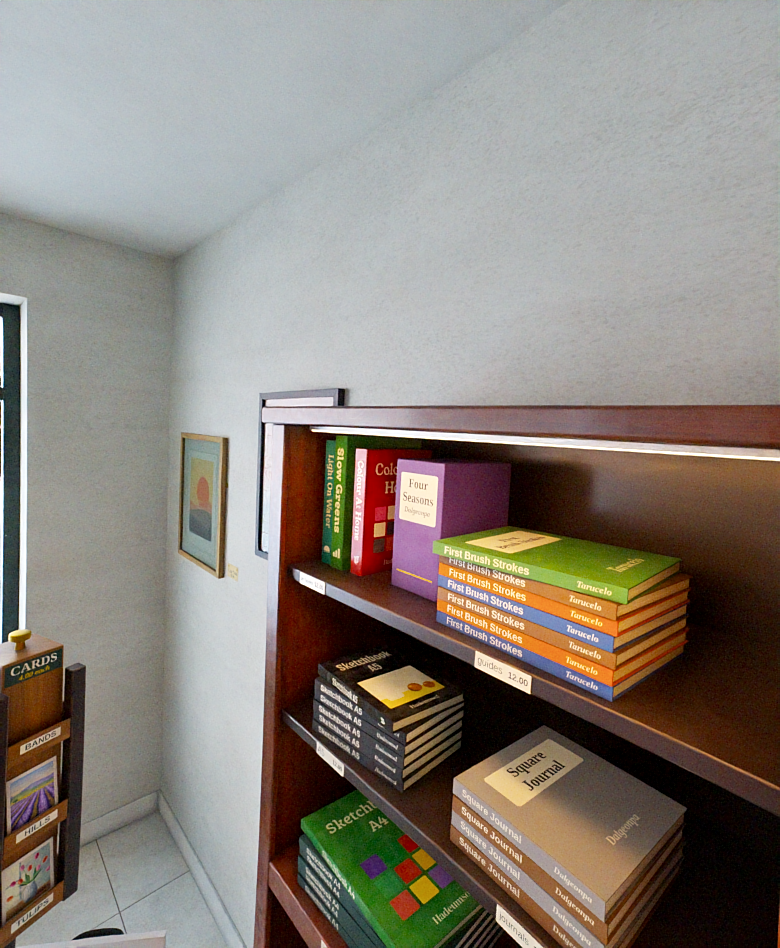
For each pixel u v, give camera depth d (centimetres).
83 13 94.5
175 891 205.7
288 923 95.2
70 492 210.8
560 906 51.0
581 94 83.9
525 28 91.4
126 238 207.5
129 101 118.3
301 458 88.8
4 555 215.0
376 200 123.3
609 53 80.5
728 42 68.8
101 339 214.1
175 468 229.8
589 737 80.4
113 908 198.6
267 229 164.5
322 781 98.0
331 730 81.3
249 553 174.8
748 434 34.8
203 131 128.2
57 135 134.8
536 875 53.3
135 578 231.3
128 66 107.0
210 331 199.4
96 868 215.0
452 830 62.6
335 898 79.1
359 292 128.5
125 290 218.9
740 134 67.5
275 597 87.8
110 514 222.0
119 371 219.8
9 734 116.9
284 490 86.2
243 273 177.6
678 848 59.1
